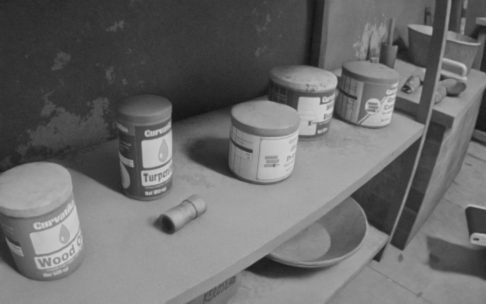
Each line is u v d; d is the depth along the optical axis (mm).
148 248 472
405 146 778
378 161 686
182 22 787
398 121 873
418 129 827
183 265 445
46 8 595
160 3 737
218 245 481
